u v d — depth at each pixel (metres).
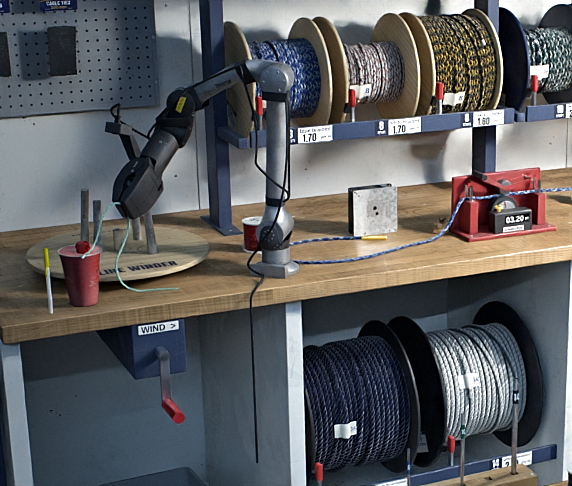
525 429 3.898
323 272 3.299
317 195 3.972
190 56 3.679
